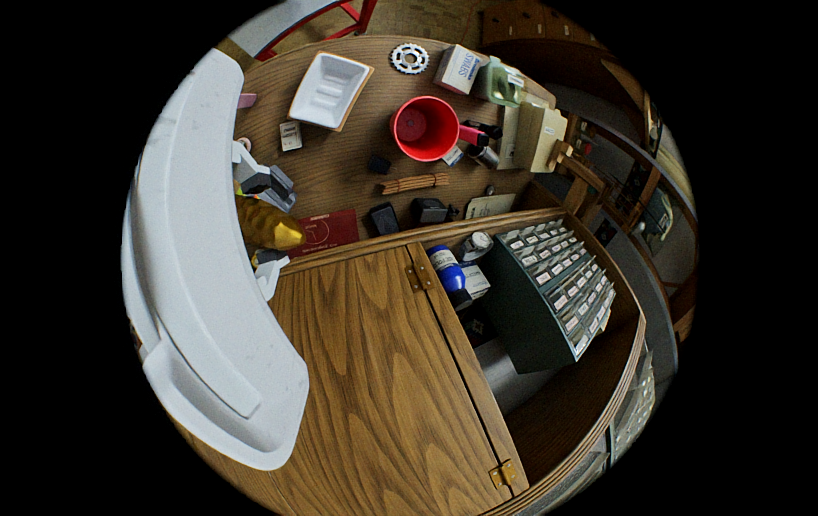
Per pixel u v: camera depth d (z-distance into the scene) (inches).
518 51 9.75
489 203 19.16
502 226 11.30
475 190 17.09
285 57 2.71
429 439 3.51
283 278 7.66
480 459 2.64
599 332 6.57
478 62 5.34
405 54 5.28
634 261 14.27
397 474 2.39
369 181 12.86
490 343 16.12
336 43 3.41
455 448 3.16
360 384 4.86
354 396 4.53
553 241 11.93
